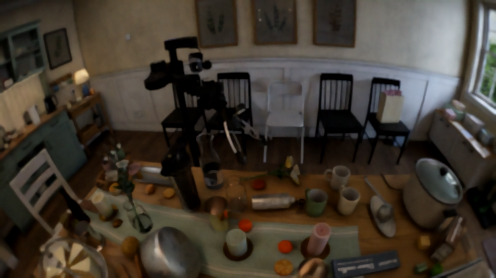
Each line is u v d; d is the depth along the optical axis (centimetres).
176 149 72.3
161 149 261.4
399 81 194.7
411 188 69.6
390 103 184.3
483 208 109.9
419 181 63.9
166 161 66.5
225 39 216.8
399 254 56.0
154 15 210.4
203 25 211.0
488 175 120.0
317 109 244.1
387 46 186.8
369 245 62.8
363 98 225.1
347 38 192.7
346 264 56.1
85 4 203.9
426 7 147.6
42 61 161.8
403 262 52.7
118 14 212.0
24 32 118.0
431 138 214.5
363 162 213.0
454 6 131.0
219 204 77.7
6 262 69.8
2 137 105.0
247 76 225.9
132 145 274.0
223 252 66.6
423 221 60.3
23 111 154.6
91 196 90.4
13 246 98.6
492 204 103.3
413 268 49.0
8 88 114.1
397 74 198.8
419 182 64.2
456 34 148.8
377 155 220.6
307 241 68.6
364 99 225.5
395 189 81.7
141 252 49.7
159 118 290.6
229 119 81.2
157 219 80.6
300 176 100.0
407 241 59.5
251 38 213.1
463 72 169.3
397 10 161.9
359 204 80.6
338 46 200.5
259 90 244.2
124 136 298.7
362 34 187.3
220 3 195.2
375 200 80.0
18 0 98.9
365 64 201.1
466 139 141.5
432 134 213.0
